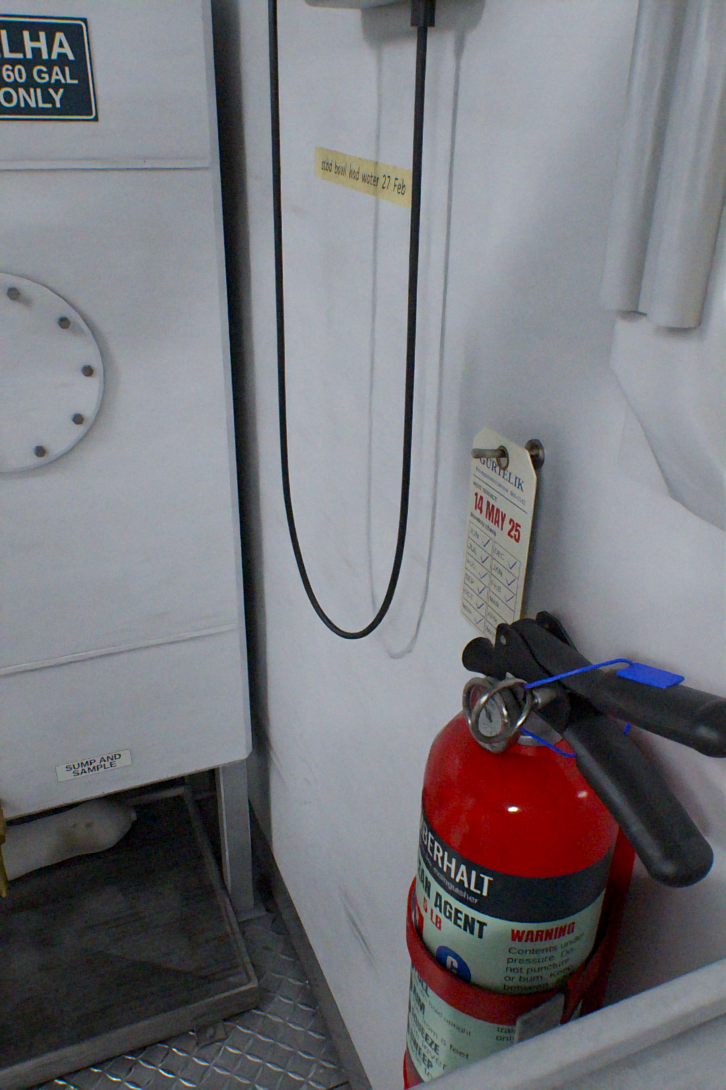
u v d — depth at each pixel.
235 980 1.279
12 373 0.906
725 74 0.254
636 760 0.377
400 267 0.629
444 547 0.639
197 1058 1.211
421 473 0.654
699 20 0.255
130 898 1.407
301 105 0.753
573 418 0.467
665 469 0.373
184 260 0.930
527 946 0.436
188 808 1.585
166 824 1.551
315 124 0.731
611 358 0.337
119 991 1.260
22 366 0.907
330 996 1.202
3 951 1.316
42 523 0.998
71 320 0.905
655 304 0.290
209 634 1.151
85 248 0.888
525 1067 0.270
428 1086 0.265
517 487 0.488
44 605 1.043
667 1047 0.293
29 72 0.803
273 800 1.347
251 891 1.410
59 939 1.336
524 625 0.417
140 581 1.078
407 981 0.889
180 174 0.892
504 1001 0.450
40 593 1.035
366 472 0.757
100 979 1.277
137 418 0.986
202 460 1.039
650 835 0.356
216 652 1.168
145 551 1.063
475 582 0.553
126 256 0.907
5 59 0.792
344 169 0.688
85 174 0.859
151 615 1.105
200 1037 1.234
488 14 0.476
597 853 0.420
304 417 0.890
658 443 0.355
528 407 0.505
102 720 1.146
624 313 0.323
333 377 0.793
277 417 0.979
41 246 0.872
